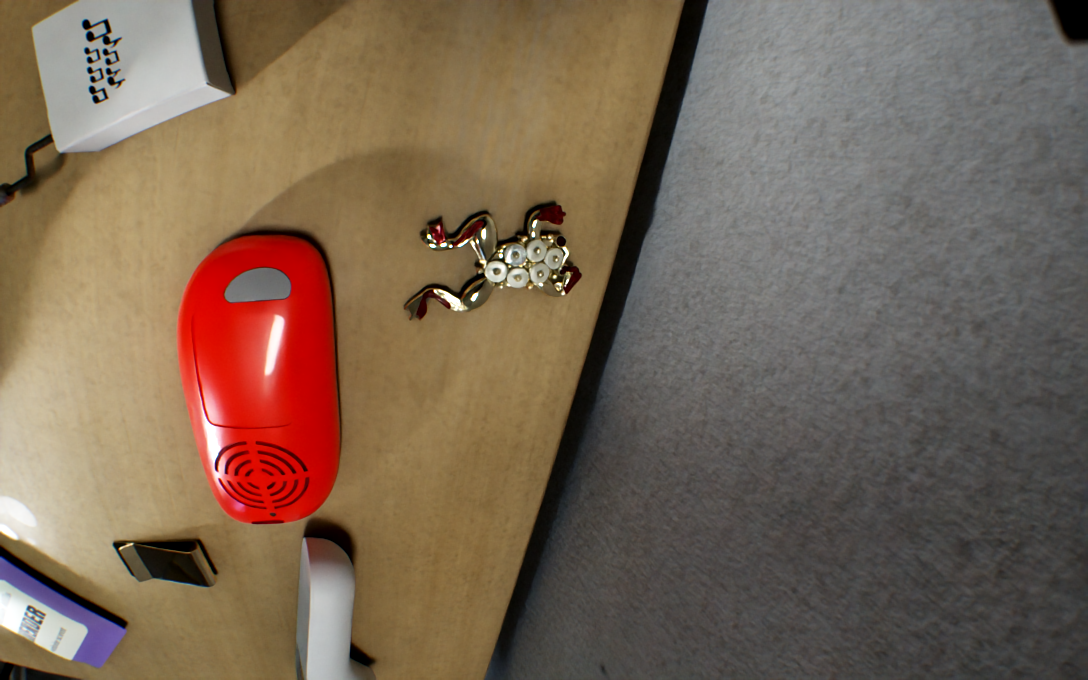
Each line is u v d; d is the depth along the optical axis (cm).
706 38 15.2
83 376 11.5
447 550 20.9
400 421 17.2
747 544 11.9
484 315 16.7
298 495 14.6
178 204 11.2
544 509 24.8
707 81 15.2
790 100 11.6
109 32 6.8
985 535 6.1
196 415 12.3
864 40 9.0
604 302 21.1
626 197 16.9
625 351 19.1
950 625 6.3
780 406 11.6
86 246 10.2
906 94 8.2
